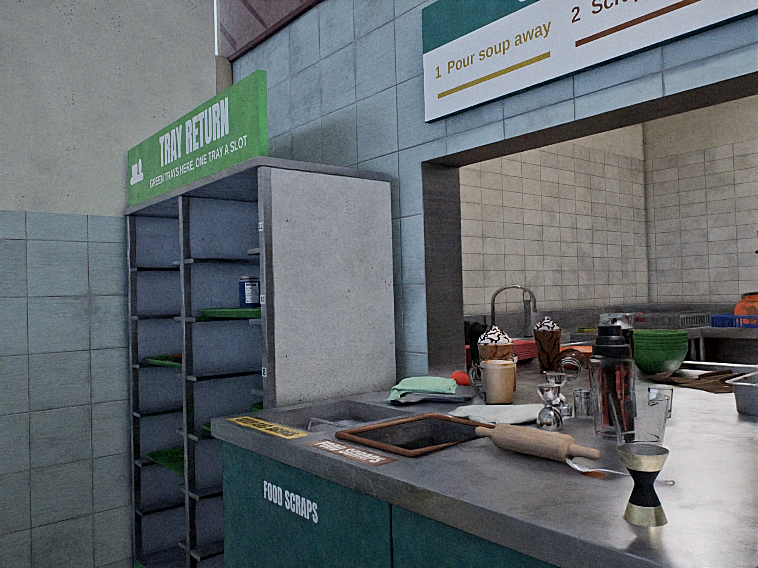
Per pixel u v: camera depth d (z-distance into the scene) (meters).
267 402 1.502
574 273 4.281
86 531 2.231
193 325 1.926
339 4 2.054
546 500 0.775
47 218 2.184
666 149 4.825
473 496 0.798
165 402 2.380
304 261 1.585
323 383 1.610
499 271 3.765
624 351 1.068
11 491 2.086
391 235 1.778
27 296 2.136
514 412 1.261
